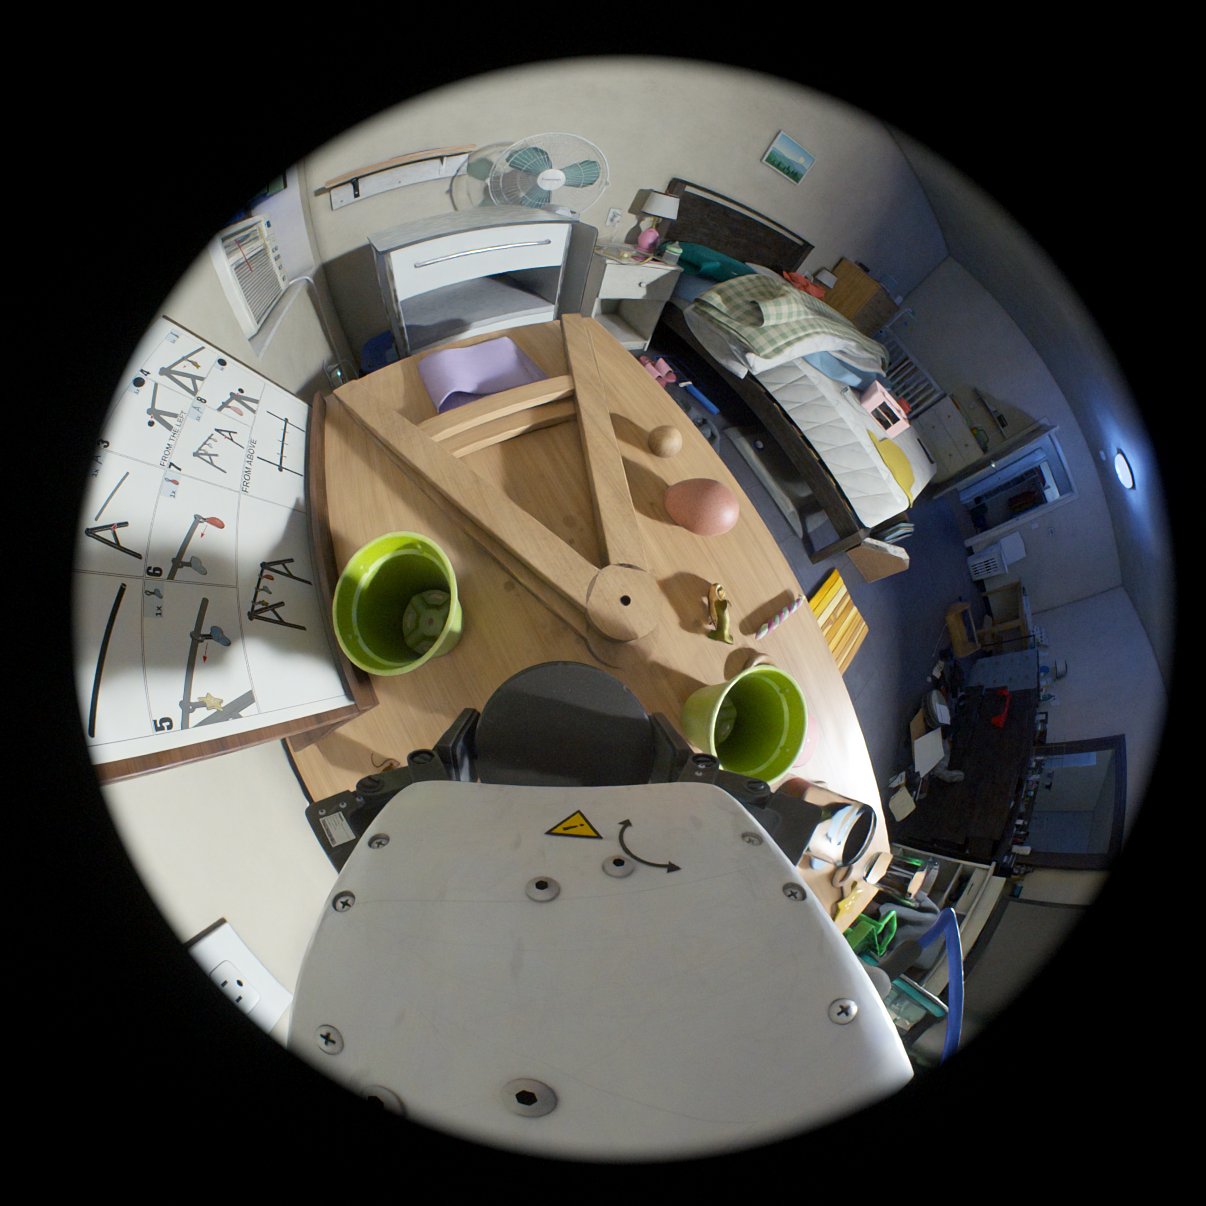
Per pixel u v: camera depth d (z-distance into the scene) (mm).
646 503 316
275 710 114
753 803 89
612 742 123
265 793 114
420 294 483
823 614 1273
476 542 255
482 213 275
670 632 291
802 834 68
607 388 346
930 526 2112
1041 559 1431
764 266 1170
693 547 319
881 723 1312
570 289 595
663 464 335
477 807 59
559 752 116
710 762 106
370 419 220
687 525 292
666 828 58
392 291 279
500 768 109
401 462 239
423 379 273
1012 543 1808
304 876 99
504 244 319
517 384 305
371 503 240
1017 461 1792
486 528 236
